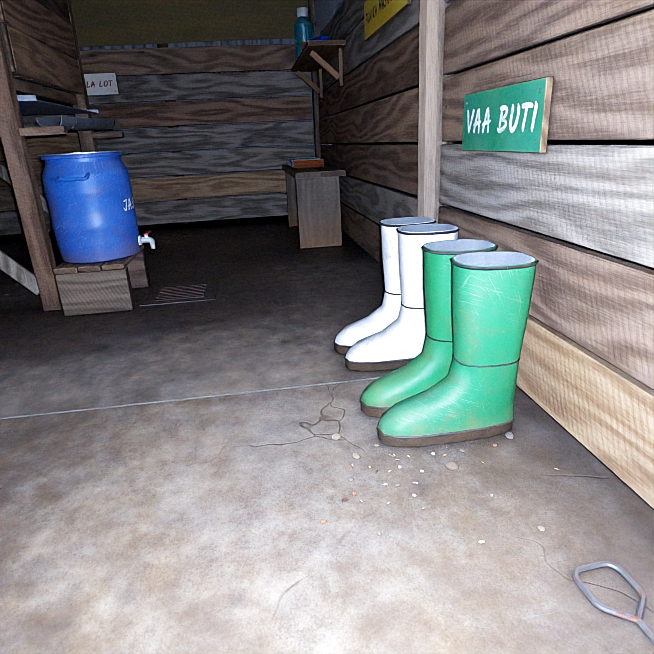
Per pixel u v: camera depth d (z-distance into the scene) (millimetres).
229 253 2861
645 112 677
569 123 843
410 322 1294
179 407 1189
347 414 1125
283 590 687
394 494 864
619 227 748
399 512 822
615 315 776
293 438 1043
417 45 1518
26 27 1856
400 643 605
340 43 2497
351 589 684
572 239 864
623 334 762
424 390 1089
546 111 886
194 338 1615
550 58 873
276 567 726
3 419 1169
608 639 594
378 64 1965
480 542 750
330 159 3330
